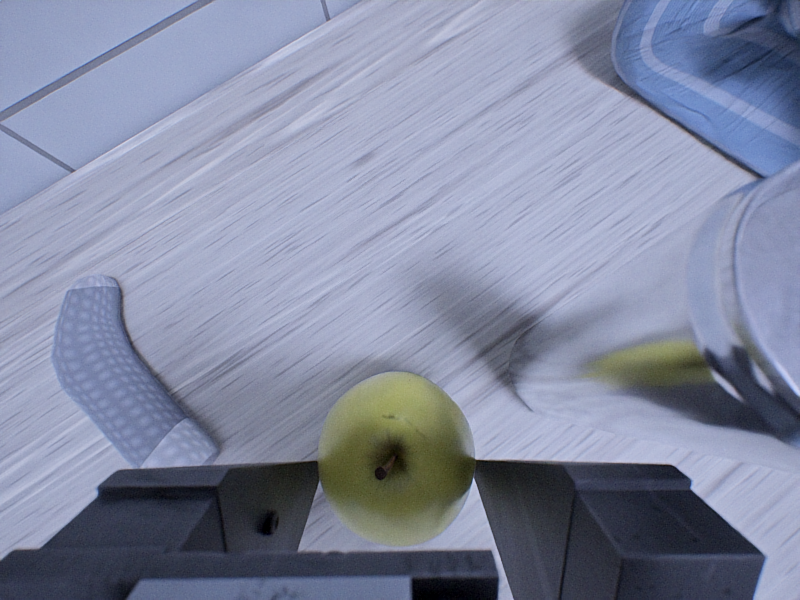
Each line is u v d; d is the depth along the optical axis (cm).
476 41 28.2
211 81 21.0
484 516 17.7
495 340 20.4
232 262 24.2
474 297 21.4
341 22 22.0
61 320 22.7
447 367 20.3
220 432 20.6
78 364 21.5
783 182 5.7
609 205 22.3
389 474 13.0
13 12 14.5
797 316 5.1
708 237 5.7
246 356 21.9
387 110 27.0
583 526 6.4
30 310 24.9
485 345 20.4
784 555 15.8
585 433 18.3
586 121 24.5
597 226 21.9
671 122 23.7
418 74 27.8
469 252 22.4
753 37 20.6
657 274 6.6
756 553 5.3
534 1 28.9
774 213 5.6
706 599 5.5
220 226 25.3
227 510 6.9
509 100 25.9
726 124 21.9
